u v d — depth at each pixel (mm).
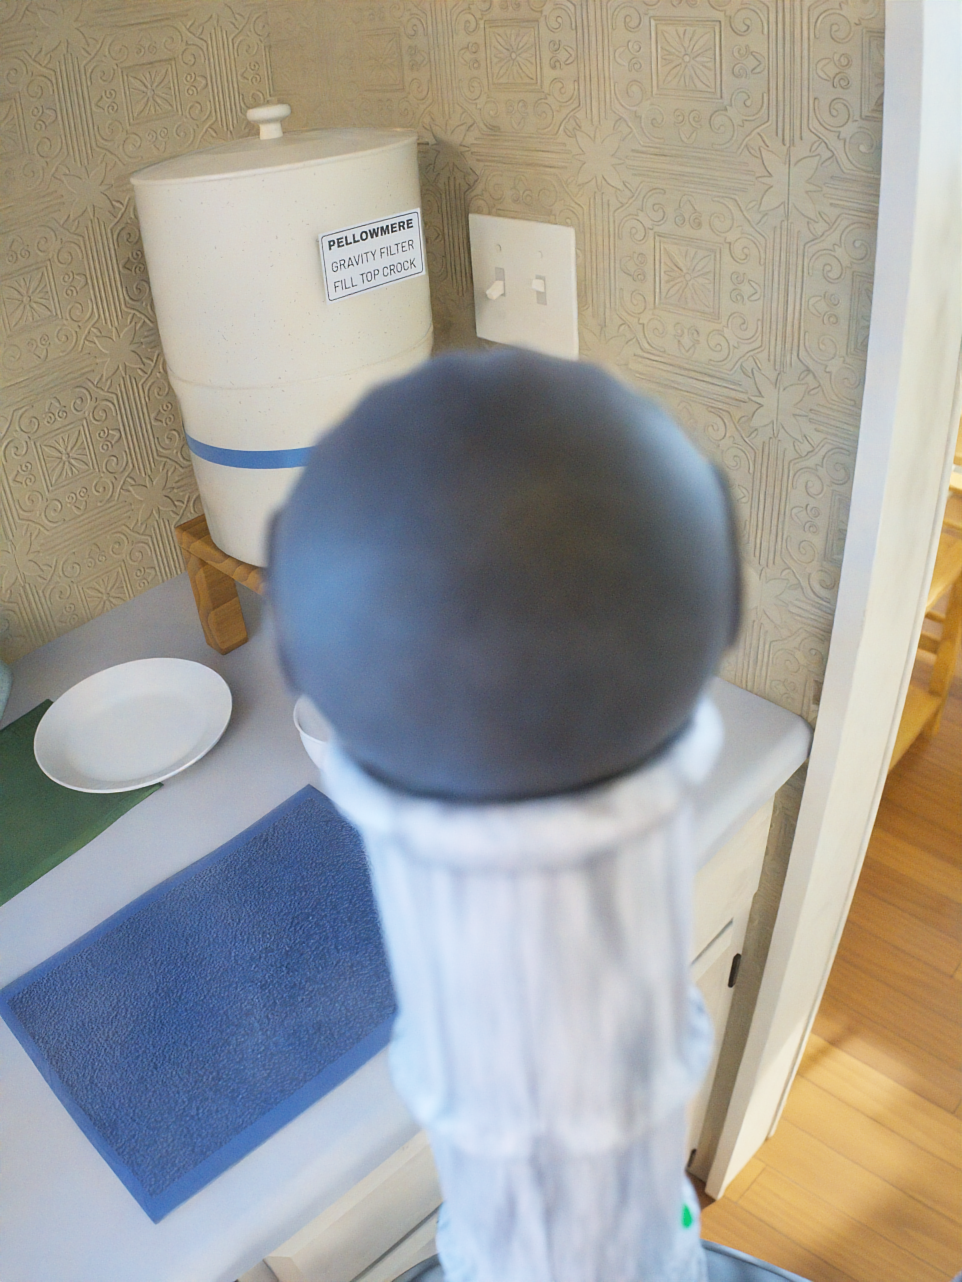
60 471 899
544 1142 226
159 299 678
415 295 707
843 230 578
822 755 783
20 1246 451
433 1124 238
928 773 1993
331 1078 547
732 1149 1185
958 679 2242
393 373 711
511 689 171
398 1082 254
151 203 624
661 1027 230
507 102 713
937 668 1984
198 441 736
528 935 204
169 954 628
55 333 839
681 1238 286
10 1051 564
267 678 885
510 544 166
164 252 642
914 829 1867
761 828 816
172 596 1011
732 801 729
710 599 183
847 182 559
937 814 1893
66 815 747
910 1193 1249
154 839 724
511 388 178
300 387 679
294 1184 496
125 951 629
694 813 717
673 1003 232
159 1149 505
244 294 637
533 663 169
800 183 583
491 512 167
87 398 891
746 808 739
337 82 832
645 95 628
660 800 195
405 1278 518
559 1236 249
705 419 734
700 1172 1312
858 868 995
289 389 679
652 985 222
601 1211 246
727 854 782
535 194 742
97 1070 549
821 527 702
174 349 692
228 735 822
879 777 919
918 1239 1183
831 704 752
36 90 724
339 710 187
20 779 784
